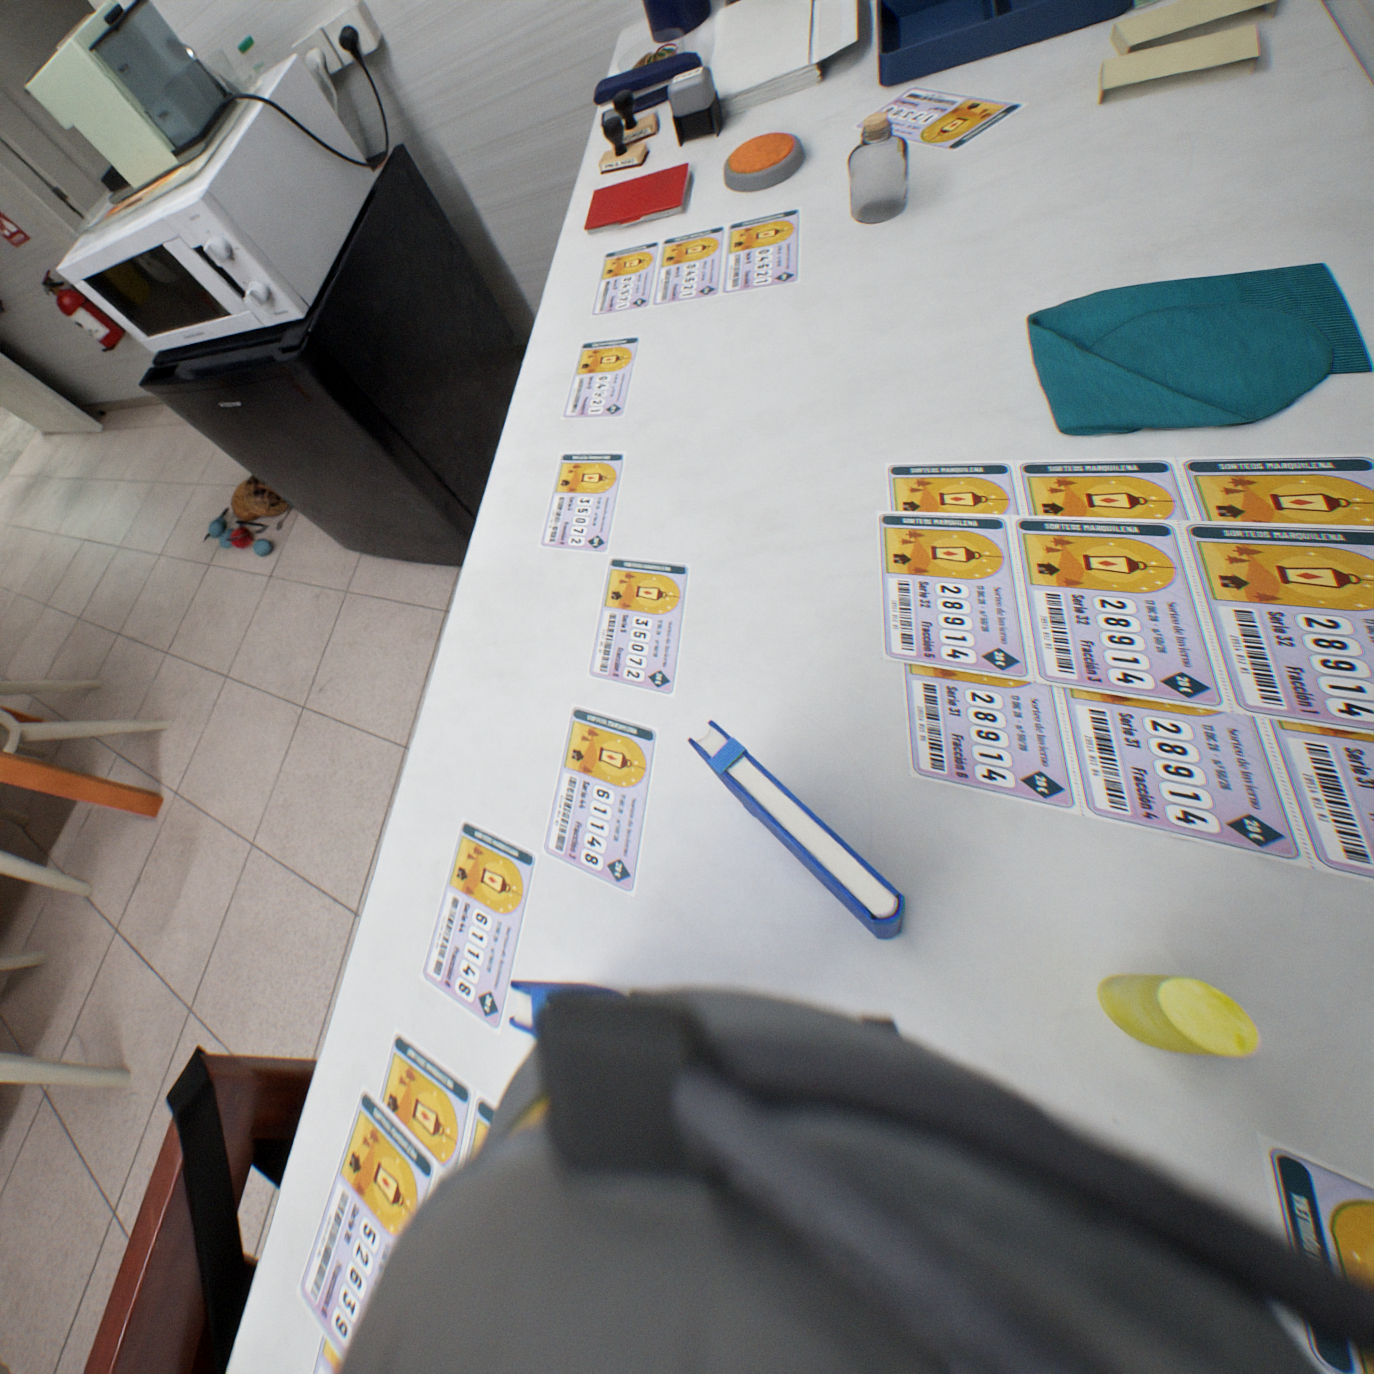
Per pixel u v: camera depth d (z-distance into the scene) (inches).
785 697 16.18
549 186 52.62
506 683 20.72
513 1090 3.12
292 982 49.26
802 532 18.10
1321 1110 9.52
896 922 10.00
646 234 28.78
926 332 19.20
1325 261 14.83
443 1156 15.05
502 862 17.83
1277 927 10.54
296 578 75.18
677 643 18.37
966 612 15.02
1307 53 17.45
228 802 62.56
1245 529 13.17
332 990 47.24
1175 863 11.46
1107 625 13.57
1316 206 15.49
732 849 15.12
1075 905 11.83
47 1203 50.74
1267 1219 9.31
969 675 14.41
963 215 20.58
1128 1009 9.80
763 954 13.84
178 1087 16.88
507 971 16.35
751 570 18.32
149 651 84.01
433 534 55.51
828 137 25.73
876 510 17.33
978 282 19.13
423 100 50.26
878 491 17.56
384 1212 15.07
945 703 14.38
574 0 40.46
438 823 19.48
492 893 17.55
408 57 47.73
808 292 22.30
